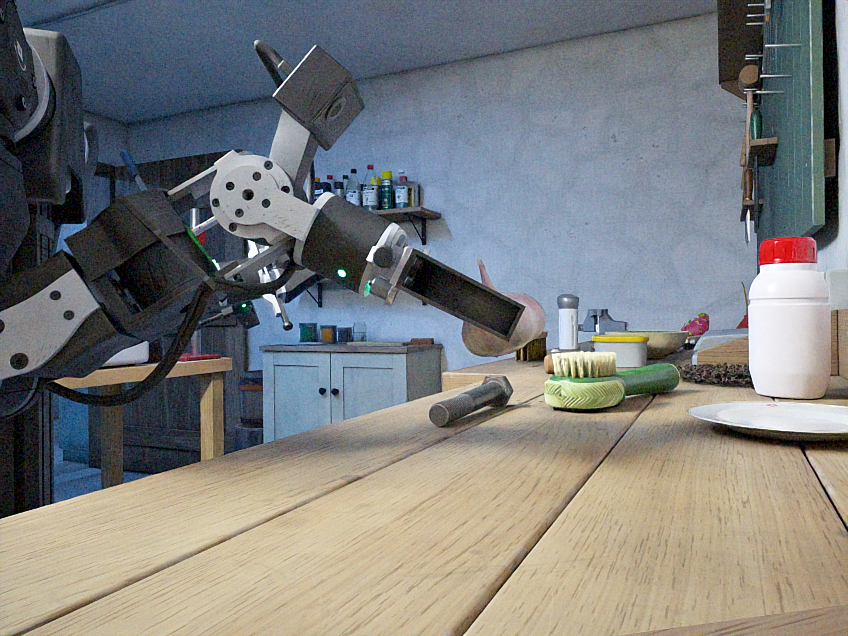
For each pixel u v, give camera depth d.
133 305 0.437
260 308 3.865
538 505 0.296
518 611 0.191
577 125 3.072
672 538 0.251
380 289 0.406
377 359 3.061
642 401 0.639
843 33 0.953
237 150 3.784
